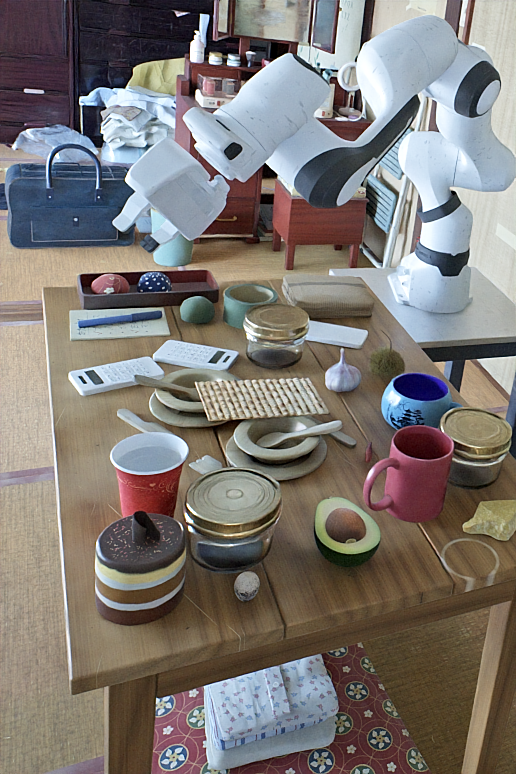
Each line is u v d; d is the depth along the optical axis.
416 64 1.259
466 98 1.388
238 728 1.213
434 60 1.291
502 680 1.142
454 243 1.766
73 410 1.131
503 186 1.729
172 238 1.075
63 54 4.304
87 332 1.325
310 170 1.097
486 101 1.407
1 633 1.579
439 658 1.714
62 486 0.986
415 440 1.085
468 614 1.844
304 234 3.425
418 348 1.495
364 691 1.409
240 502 0.900
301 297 1.519
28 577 1.716
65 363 1.236
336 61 4.239
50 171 3.116
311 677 1.315
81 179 3.187
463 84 1.381
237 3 3.557
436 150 1.695
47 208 3.135
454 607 1.027
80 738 1.414
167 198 0.972
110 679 0.772
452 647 1.748
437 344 1.681
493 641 1.131
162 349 1.307
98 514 0.953
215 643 0.818
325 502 0.984
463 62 1.390
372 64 1.235
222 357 1.318
